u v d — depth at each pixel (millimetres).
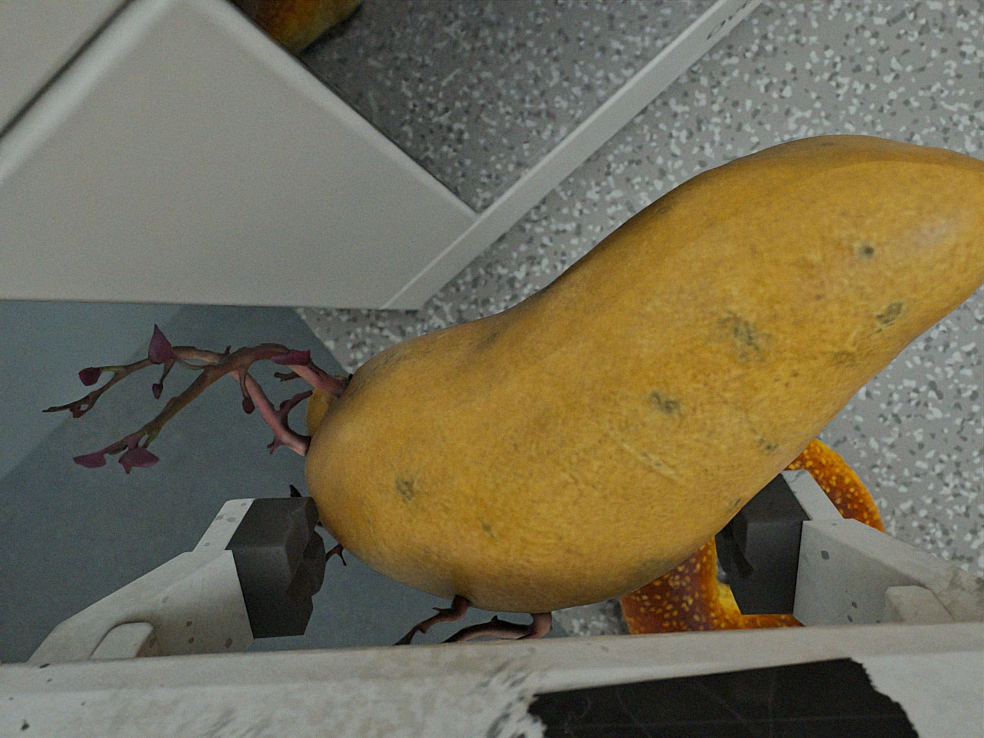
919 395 269
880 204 83
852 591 104
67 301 94
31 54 58
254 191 104
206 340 1270
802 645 75
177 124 79
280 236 124
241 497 1282
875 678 70
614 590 108
